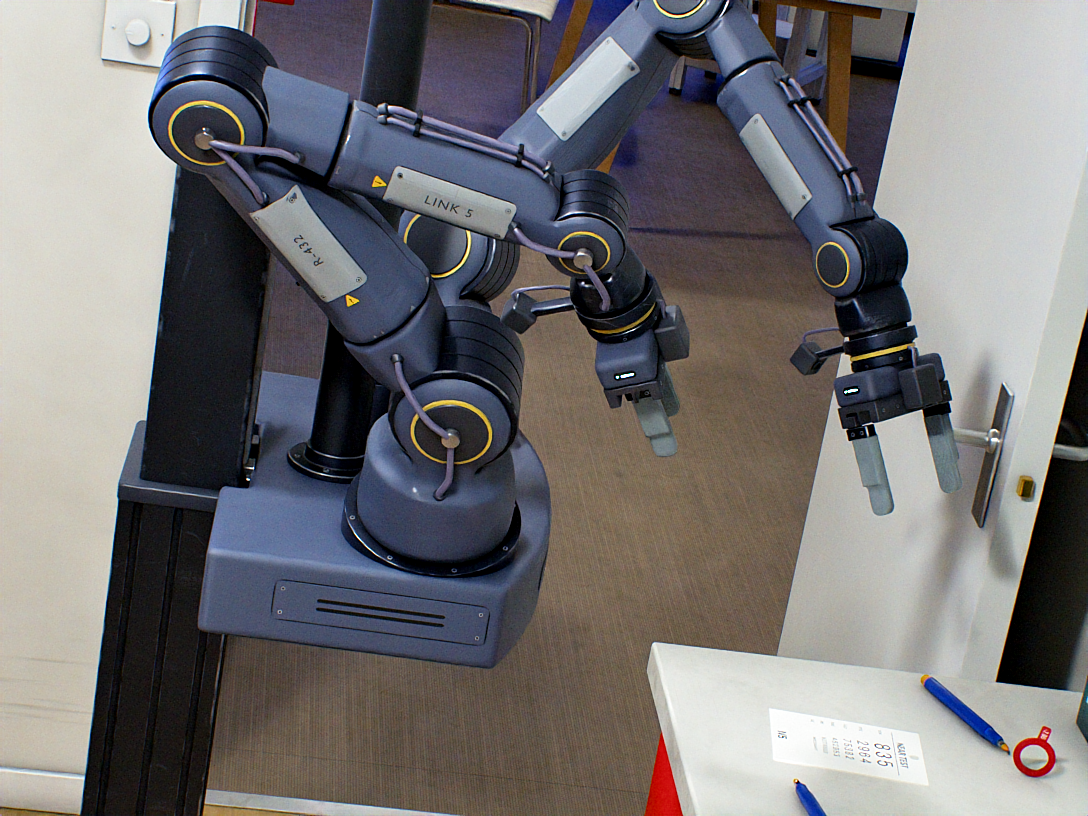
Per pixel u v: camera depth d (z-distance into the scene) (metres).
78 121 3.415
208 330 2.381
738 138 8.140
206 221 2.346
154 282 3.499
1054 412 2.693
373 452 2.292
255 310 2.376
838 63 6.832
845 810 2.293
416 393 2.204
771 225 7.274
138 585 2.450
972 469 2.853
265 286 2.374
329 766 4.007
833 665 2.568
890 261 2.463
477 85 8.213
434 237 2.584
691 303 6.487
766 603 4.855
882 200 3.489
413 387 2.209
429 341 2.190
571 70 2.595
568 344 6.040
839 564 3.442
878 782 2.353
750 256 6.956
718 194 7.485
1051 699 2.580
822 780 2.338
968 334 2.949
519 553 2.380
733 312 6.475
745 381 6.005
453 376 2.200
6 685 3.688
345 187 2.098
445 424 2.212
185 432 2.414
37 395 3.541
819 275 2.477
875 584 3.227
